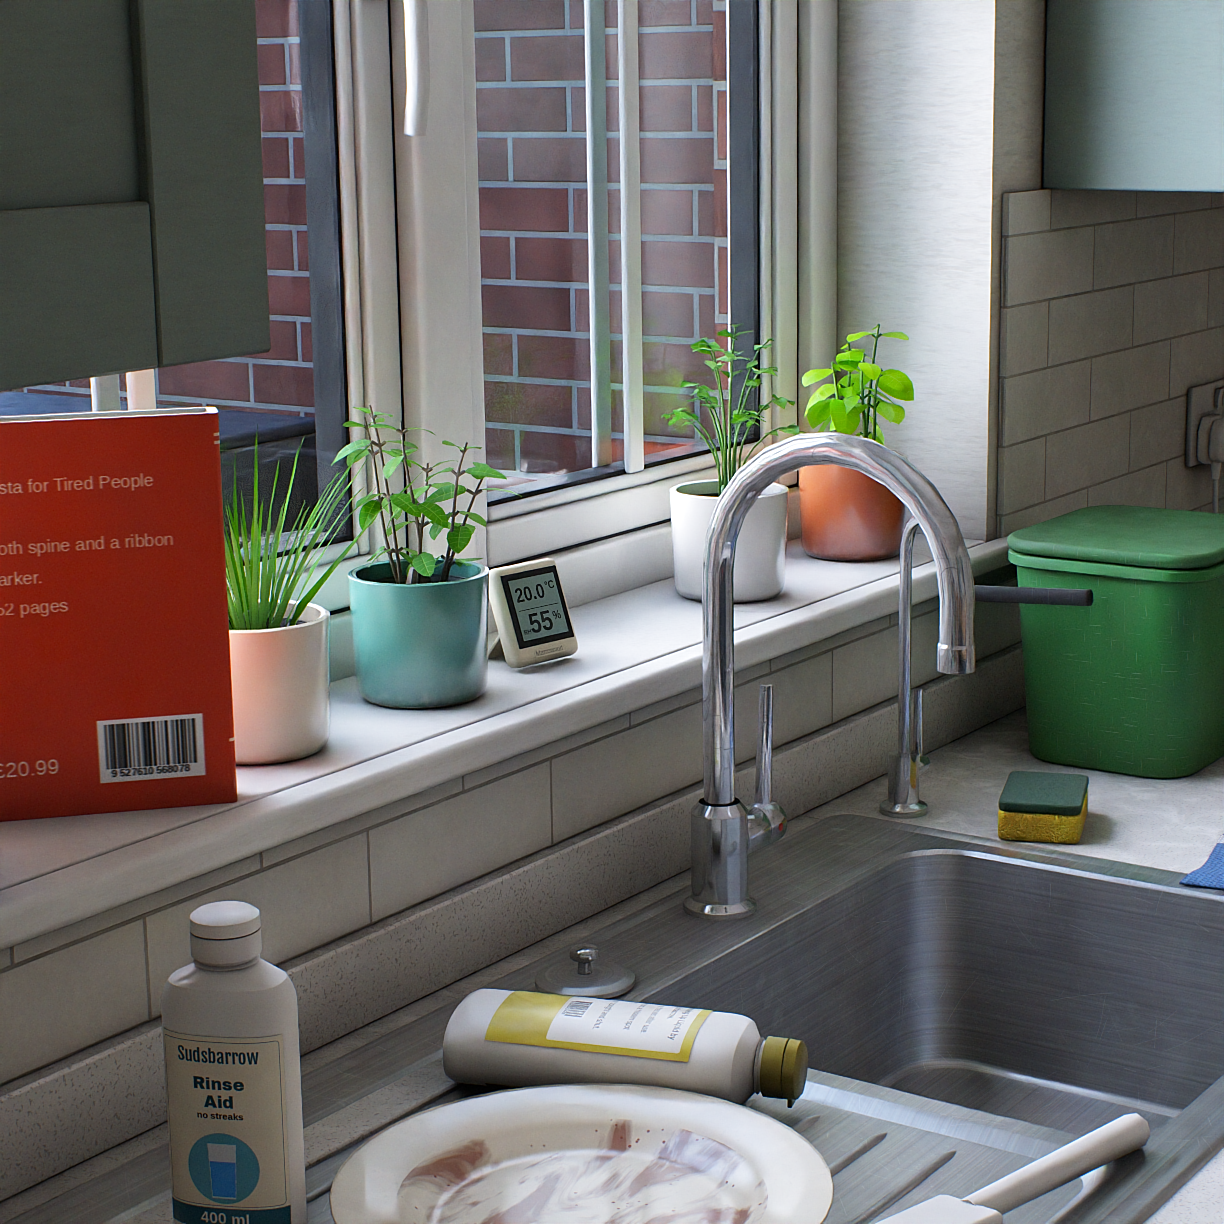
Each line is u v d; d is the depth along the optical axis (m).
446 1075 1.501
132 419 1.453
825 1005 1.850
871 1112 1.469
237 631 1.569
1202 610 2.097
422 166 1.829
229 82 0.989
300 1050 1.556
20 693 1.470
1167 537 2.149
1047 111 2.312
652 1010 1.501
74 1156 1.404
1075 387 2.426
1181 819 2.022
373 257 1.826
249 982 1.250
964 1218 1.246
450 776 1.636
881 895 1.914
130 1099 1.436
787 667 2.026
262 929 1.533
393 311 1.851
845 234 2.346
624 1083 1.461
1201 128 2.230
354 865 1.599
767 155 2.271
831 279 2.349
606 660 1.868
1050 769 2.172
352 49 1.793
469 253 1.918
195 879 1.478
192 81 0.972
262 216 1.012
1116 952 1.878
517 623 1.833
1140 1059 1.876
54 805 1.489
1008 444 2.318
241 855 1.477
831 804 2.079
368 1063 1.542
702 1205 1.340
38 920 1.348
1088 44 2.277
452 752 1.636
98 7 0.936
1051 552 2.129
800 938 1.816
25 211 0.911
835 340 2.367
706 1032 1.469
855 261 2.345
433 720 1.701
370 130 1.808
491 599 1.835
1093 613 2.128
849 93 2.316
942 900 1.950
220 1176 1.269
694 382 2.067
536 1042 1.477
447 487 1.748
